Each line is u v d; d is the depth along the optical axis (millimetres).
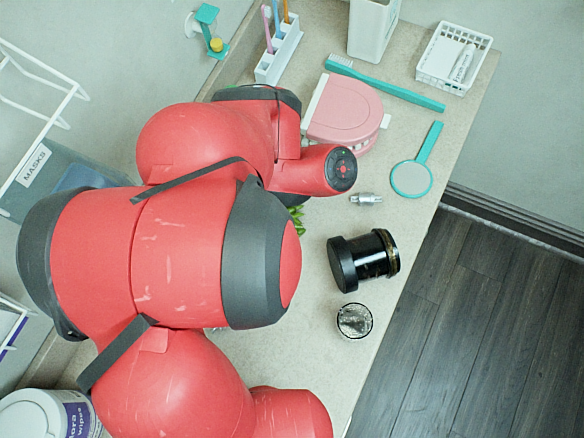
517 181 1596
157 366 344
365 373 924
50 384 936
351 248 906
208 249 324
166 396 337
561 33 1029
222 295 322
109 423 341
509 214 1750
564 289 1805
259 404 570
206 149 390
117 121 831
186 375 347
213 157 392
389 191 1044
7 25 570
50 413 772
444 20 1136
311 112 1015
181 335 366
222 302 325
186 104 406
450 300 1821
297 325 963
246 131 439
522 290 1815
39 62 533
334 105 1016
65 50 663
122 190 363
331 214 1036
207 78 1063
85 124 760
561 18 999
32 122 660
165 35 859
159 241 327
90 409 881
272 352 949
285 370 936
